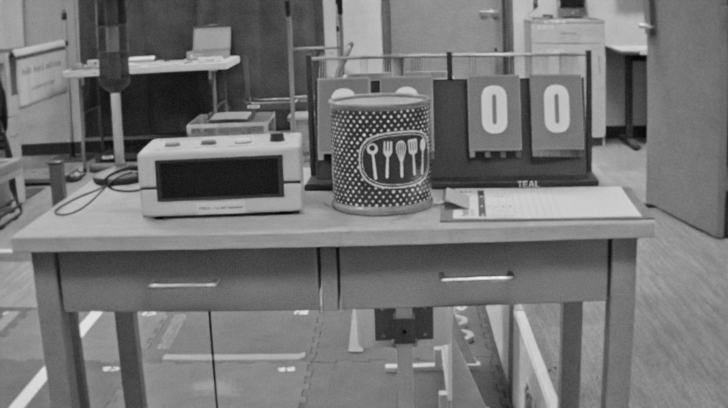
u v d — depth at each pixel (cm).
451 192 162.5
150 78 788.2
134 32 779.0
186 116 792.1
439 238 147.3
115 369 343.0
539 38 755.2
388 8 809.5
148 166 155.5
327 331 377.8
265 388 324.9
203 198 156.6
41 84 718.4
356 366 341.9
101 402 314.3
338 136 156.5
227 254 152.3
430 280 152.1
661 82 538.4
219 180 156.1
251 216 158.3
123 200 173.8
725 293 401.5
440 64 821.8
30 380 332.4
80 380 242.5
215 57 733.8
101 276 153.8
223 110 787.1
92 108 757.8
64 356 156.3
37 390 323.5
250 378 333.7
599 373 327.2
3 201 609.4
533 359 260.7
